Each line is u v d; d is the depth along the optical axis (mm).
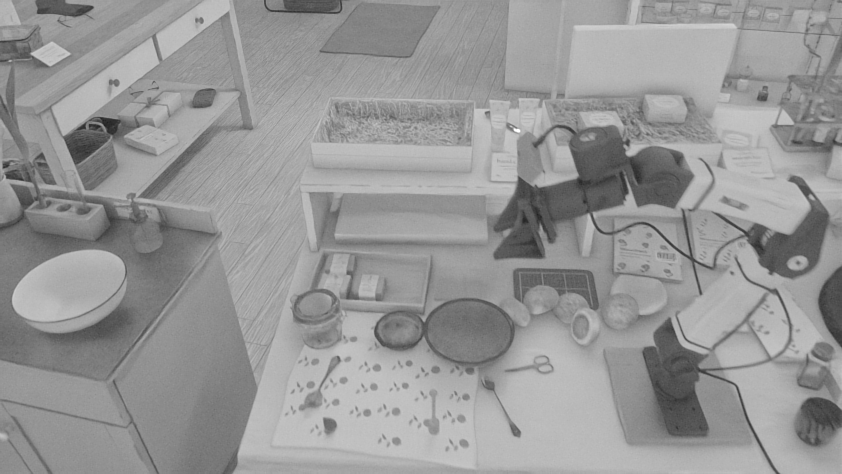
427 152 1470
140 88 3440
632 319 1349
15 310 1268
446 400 1245
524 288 1474
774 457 1137
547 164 1512
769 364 1295
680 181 910
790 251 964
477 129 1643
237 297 2523
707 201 938
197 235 1558
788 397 1233
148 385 1401
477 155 1549
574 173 1481
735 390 1249
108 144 2744
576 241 1602
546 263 1543
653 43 1547
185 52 4344
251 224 2878
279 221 2890
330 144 1481
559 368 1300
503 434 1186
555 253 1569
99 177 2734
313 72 4059
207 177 3175
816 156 1511
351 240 1608
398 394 1258
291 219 2899
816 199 945
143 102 3180
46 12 2708
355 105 1659
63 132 2220
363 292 1433
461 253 1578
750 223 1599
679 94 1626
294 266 2655
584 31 1533
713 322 1090
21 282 1335
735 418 1185
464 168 1487
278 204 2989
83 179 2656
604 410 1221
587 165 908
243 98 3415
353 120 1645
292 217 2910
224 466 1799
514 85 3791
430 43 4363
